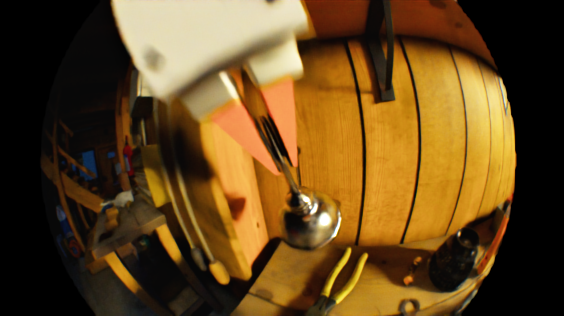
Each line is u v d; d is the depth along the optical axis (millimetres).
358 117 225
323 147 267
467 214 111
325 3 107
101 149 2129
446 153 146
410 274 129
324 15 133
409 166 195
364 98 211
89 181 1614
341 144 250
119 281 428
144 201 595
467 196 115
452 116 123
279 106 58
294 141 73
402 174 205
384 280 149
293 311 144
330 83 231
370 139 223
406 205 208
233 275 250
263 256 344
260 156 74
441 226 161
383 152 216
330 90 234
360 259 209
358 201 256
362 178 246
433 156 165
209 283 828
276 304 163
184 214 271
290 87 54
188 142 193
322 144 266
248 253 286
